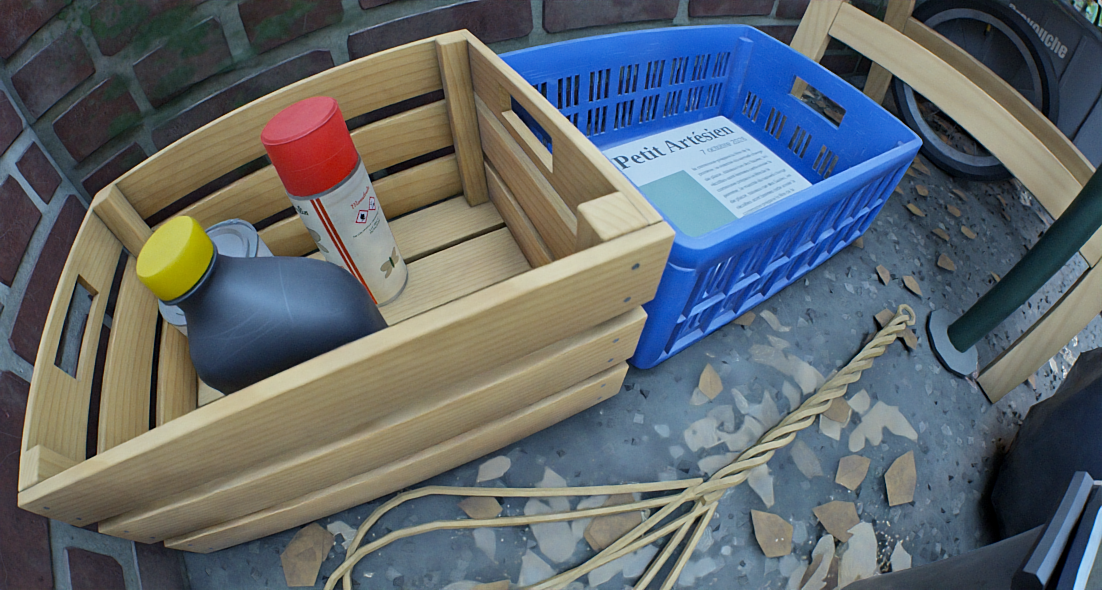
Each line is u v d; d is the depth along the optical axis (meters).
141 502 0.144
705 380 0.353
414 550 0.283
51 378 0.146
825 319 0.391
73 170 0.237
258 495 0.196
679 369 0.367
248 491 0.187
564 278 0.163
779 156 0.523
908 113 0.579
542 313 0.177
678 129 0.510
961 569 0.122
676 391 0.355
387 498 0.306
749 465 0.291
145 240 0.281
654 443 0.330
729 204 0.427
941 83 0.292
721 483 0.285
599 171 0.200
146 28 0.203
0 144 0.131
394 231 0.449
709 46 0.460
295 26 0.294
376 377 0.158
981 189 0.556
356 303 0.219
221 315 0.165
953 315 0.373
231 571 0.256
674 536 0.273
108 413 0.196
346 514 0.296
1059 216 0.187
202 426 0.127
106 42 0.185
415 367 0.165
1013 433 0.285
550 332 0.194
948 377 0.339
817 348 0.372
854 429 0.321
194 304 0.154
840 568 0.248
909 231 0.470
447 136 0.404
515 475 0.319
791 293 0.411
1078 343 0.334
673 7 0.464
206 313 0.161
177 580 0.225
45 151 0.199
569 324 0.196
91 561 0.144
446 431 0.234
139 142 0.275
